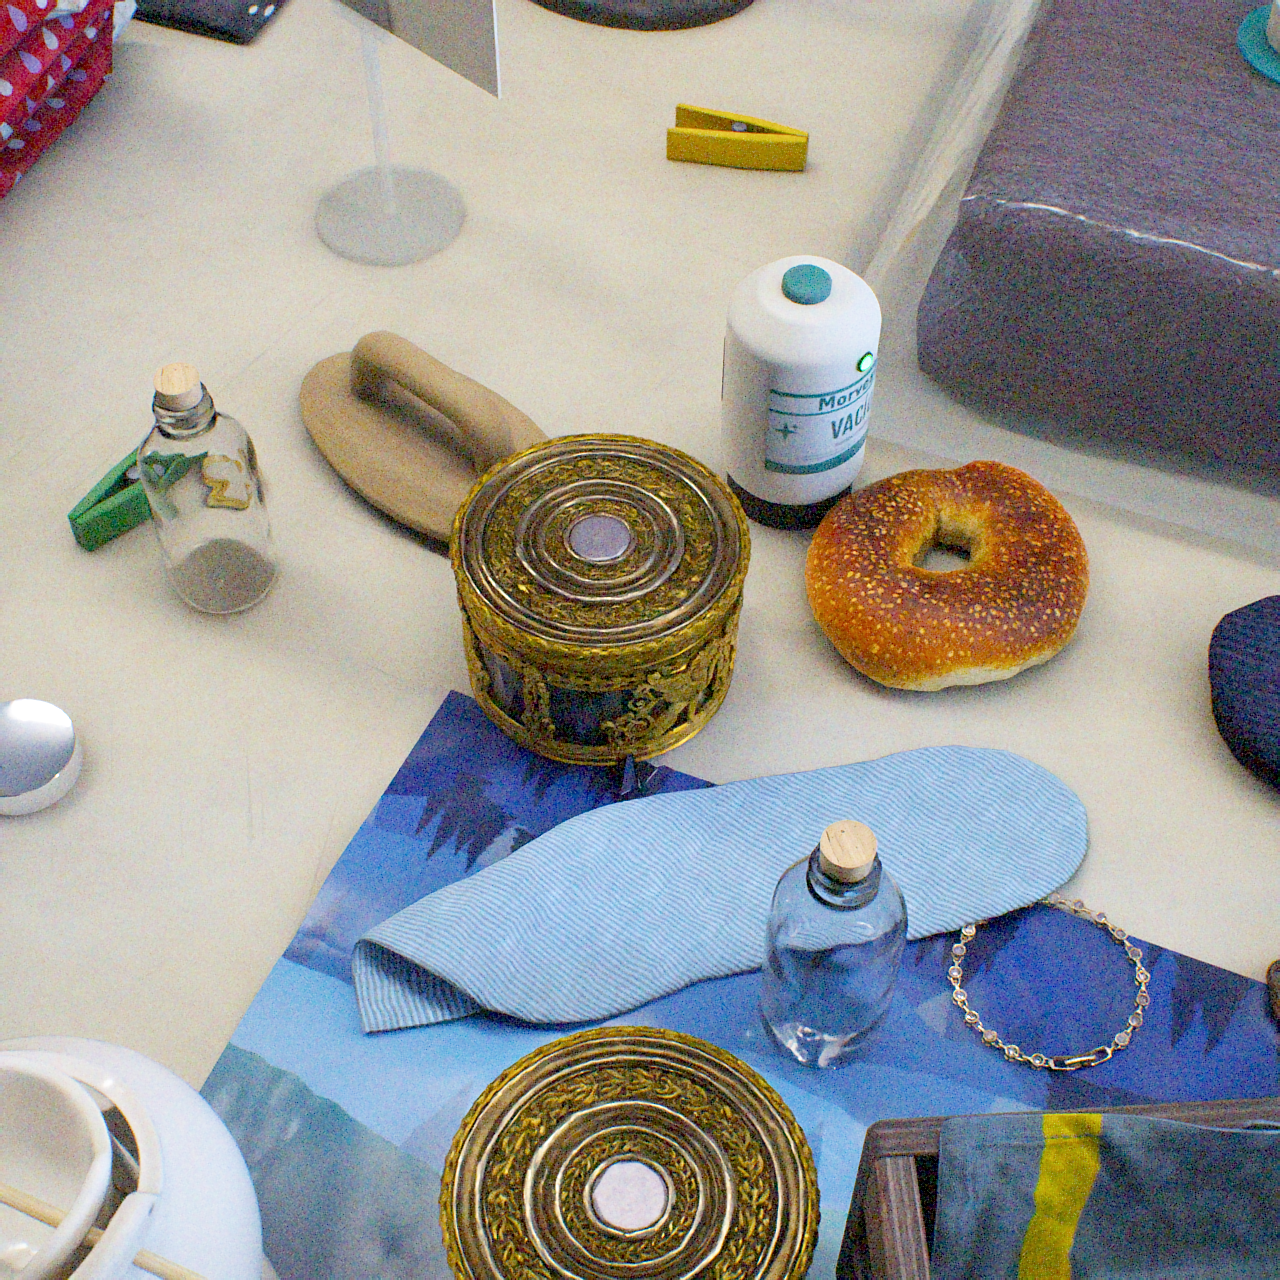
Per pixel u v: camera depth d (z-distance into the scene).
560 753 0.669
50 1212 0.431
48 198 0.857
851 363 0.674
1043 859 0.646
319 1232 0.572
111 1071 0.472
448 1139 0.589
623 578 0.641
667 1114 0.527
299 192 0.858
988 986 0.621
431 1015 0.611
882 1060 0.606
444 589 0.722
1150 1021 0.614
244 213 0.850
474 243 0.838
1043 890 0.636
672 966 0.621
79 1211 0.420
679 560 0.646
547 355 0.796
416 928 0.611
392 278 0.824
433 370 0.715
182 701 0.691
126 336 0.804
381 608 0.717
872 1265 0.481
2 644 0.707
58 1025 0.615
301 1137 0.590
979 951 0.629
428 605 0.718
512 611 0.633
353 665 0.701
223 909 0.640
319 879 0.647
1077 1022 0.613
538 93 0.901
